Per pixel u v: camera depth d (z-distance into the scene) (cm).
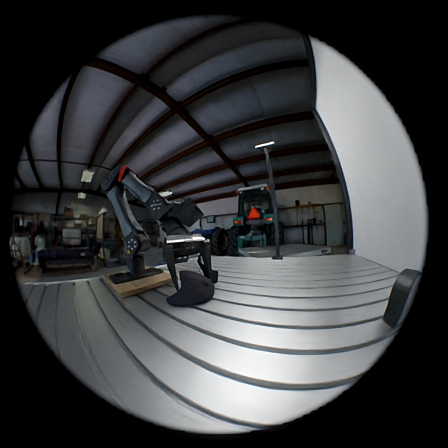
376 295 11.4
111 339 10.2
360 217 38.1
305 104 193.0
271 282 34.6
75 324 9.1
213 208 907.3
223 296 28.7
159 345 12.0
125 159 415.8
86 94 91.9
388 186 17.0
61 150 199.1
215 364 9.6
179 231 33.0
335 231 510.3
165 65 117.4
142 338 12.6
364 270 24.6
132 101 184.3
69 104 81.8
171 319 18.8
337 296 18.8
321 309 16.6
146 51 68.4
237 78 153.5
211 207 916.1
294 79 136.1
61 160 241.7
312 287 26.2
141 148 371.2
